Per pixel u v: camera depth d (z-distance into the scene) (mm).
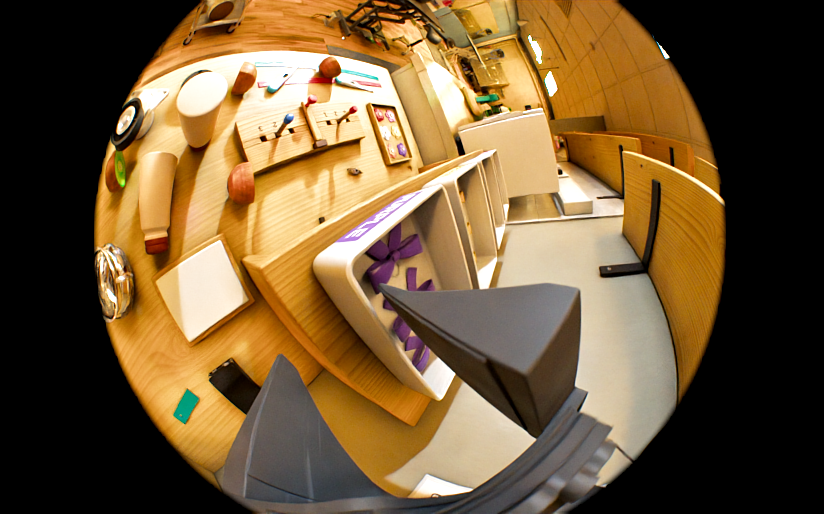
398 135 482
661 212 114
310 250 97
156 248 75
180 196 119
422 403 172
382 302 134
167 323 84
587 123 1759
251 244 211
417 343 163
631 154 176
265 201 229
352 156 367
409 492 73
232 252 187
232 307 164
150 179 56
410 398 156
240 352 170
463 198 248
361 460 120
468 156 340
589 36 615
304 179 283
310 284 96
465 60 5149
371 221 109
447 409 172
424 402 176
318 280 96
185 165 119
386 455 126
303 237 96
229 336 163
